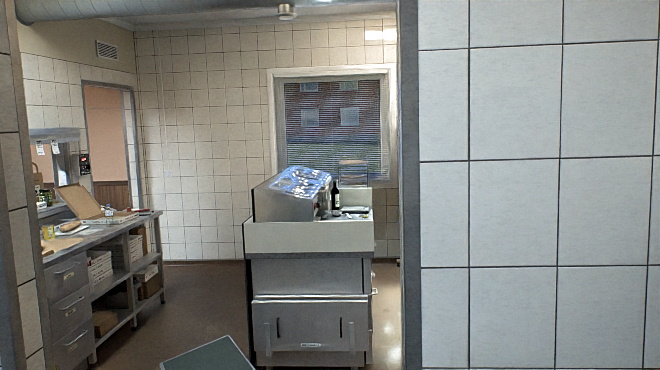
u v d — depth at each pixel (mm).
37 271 1402
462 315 1203
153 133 5918
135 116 5775
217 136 5865
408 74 1138
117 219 4332
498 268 1182
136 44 5797
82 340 3411
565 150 1135
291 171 4072
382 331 4034
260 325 3071
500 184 1156
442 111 1144
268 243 3134
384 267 5755
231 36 5703
